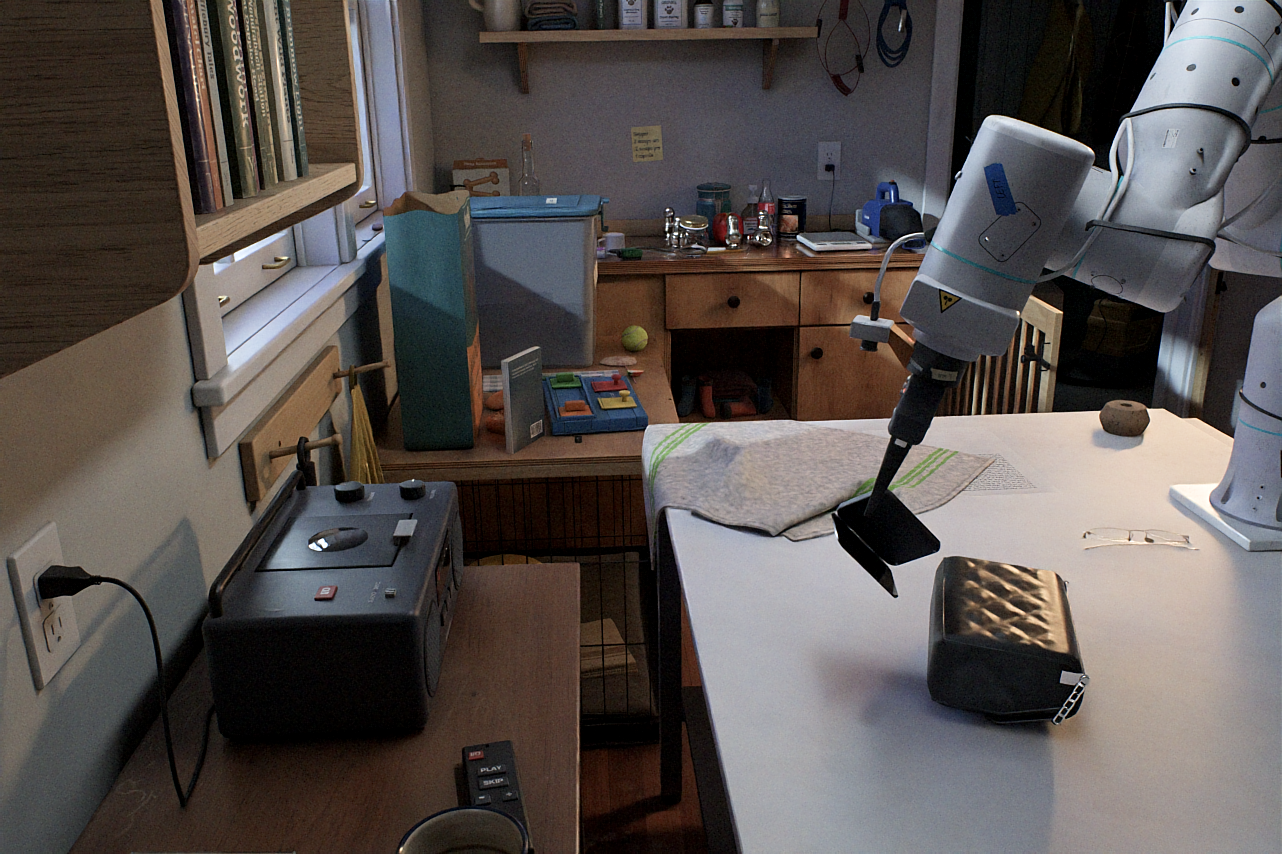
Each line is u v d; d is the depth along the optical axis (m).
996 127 0.891
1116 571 1.287
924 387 0.963
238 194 0.776
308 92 1.052
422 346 1.945
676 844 1.924
